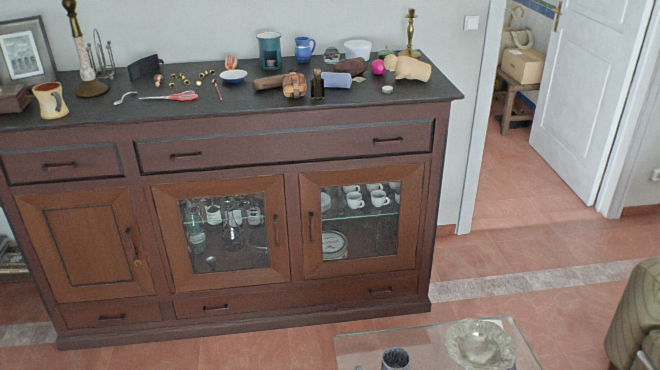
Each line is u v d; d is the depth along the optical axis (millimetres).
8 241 2504
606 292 2502
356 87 1899
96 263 2048
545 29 3916
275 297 2257
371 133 1888
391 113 1853
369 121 1858
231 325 2289
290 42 2227
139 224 1958
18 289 2578
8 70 1894
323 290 2273
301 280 2221
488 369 1398
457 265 2700
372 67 1986
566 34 3263
